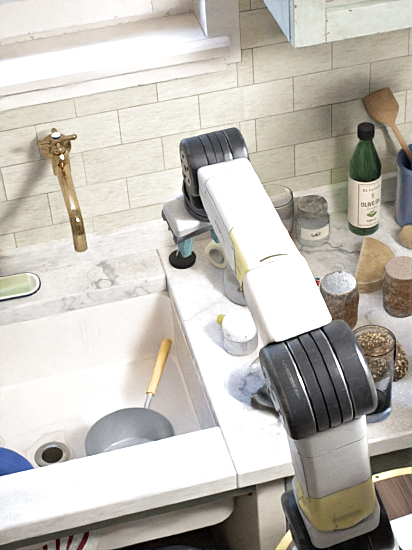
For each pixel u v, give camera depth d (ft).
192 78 7.215
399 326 7.184
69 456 7.431
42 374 7.924
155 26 7.220
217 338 7.197
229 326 6.979
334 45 7.319
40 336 7.719
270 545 7.073
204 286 7.564
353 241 7.814
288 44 7.235
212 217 4.665
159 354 7.554
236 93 7.356
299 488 4.838
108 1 7.004
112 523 6.602
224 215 4.504
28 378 7.915
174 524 6.987
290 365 4.018
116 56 6.979
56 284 7.663
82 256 7.755
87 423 7.636
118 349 7.955
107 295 7.648
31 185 7.398
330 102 7.569
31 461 7.422
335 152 7.820
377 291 7.432
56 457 7.433
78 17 7.019
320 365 4.009
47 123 7.158
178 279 7.630
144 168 7.528
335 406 4.025
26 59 7.013
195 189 4.823
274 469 6.456
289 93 7.452
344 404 4.030
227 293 7.420
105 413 7.692
